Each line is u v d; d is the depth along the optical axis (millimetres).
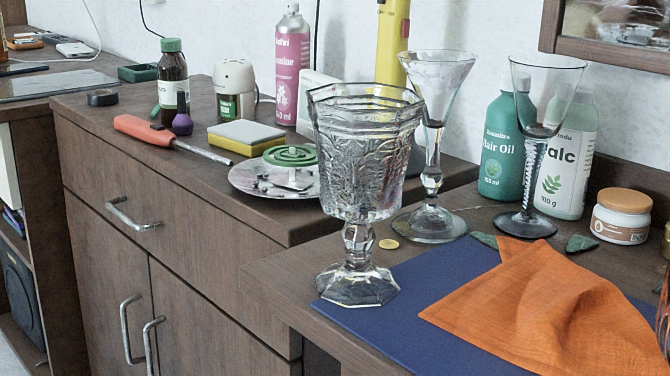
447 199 747
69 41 1698
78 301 1350
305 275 579
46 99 1206
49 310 1312
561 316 487
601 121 720
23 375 1671
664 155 675
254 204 722
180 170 819
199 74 1331
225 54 1265
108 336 1213
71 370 1386
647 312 526
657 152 680
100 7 1660
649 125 680
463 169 840
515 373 452
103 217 1091
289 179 775
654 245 647
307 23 963
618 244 648
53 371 1358
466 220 694
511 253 614
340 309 524
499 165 727
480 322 508
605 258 619
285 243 674
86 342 1336
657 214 679
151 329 1033
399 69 790
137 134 918
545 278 571
